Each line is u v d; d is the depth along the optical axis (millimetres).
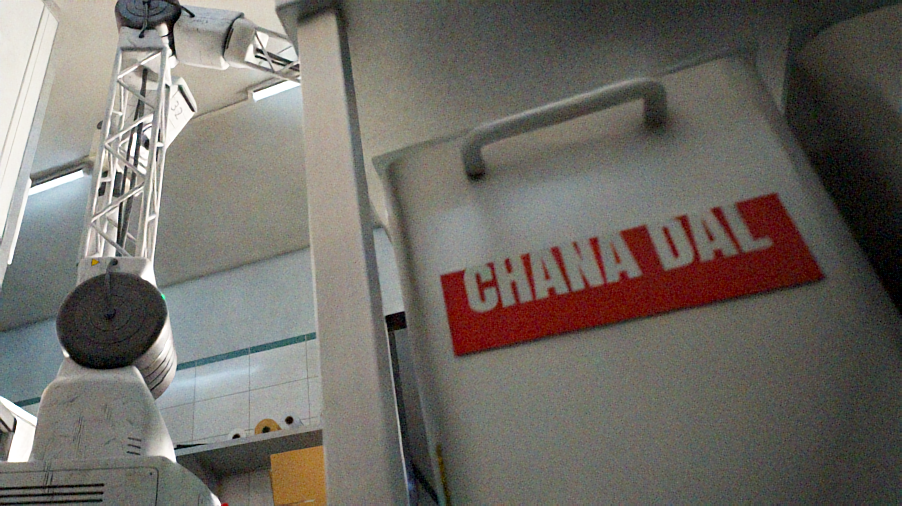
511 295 471
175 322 3994
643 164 483
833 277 398
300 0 667
